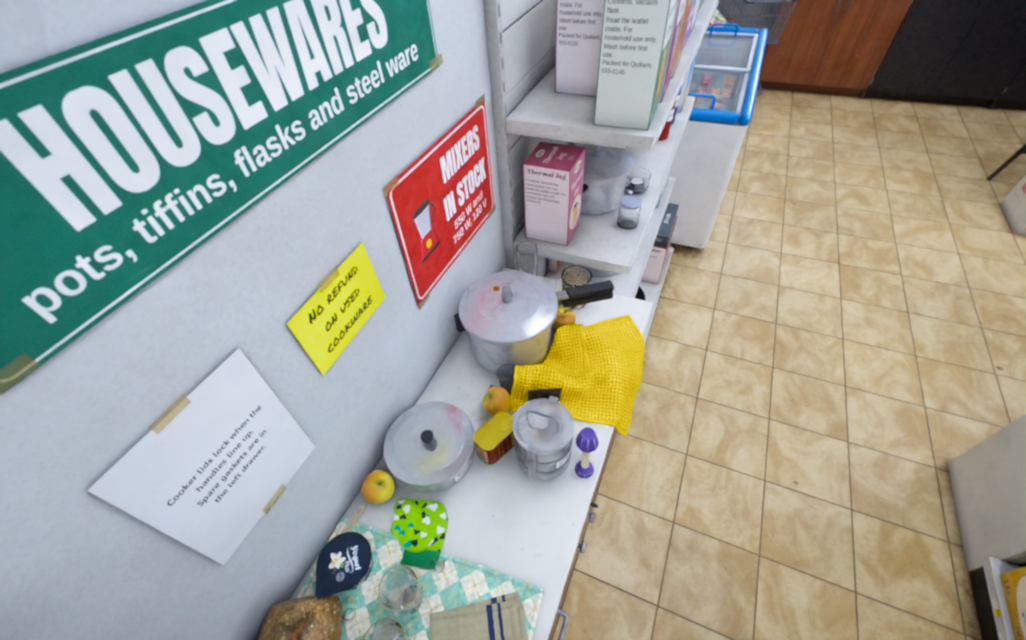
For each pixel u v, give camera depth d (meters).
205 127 0.492
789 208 2.956
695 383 2.126
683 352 2.250
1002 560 1.436
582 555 1.671
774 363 2.167
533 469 0.929
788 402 2.025
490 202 1.231
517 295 1.119
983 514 1.552
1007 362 2.078
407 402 1.106
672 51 1.049
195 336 0.550
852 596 1.526
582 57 1.107
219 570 0.687
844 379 2.081
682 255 2.728
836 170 3.205
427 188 0.926
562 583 0.852
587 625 1.527
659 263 2.293
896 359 2.132
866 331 2.253
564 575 0.861
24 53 0.355
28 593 0.458
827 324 2.300
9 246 0.373
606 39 0.922
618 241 1.367
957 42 3.409
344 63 0.644
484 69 1.021
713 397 2.069
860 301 2.385
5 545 0.429
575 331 1.158
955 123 3.510
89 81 0.392
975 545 1.548
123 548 0.538
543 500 0.958
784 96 4.032
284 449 0.741
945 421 1.911
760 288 2.500
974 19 3.291
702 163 2.305
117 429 0.495
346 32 0.632
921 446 1.848
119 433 0.498
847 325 2.286
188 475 0.587
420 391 1.155
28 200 0.376
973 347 2.145
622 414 1.147
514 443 1.031
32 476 0.435
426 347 1.121
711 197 2.413
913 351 2.155
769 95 4.067
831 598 1.527
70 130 0.389
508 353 1.102
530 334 1.051
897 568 1.570
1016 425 1.523
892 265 2.543
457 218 1.081
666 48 0.955
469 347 1.251
